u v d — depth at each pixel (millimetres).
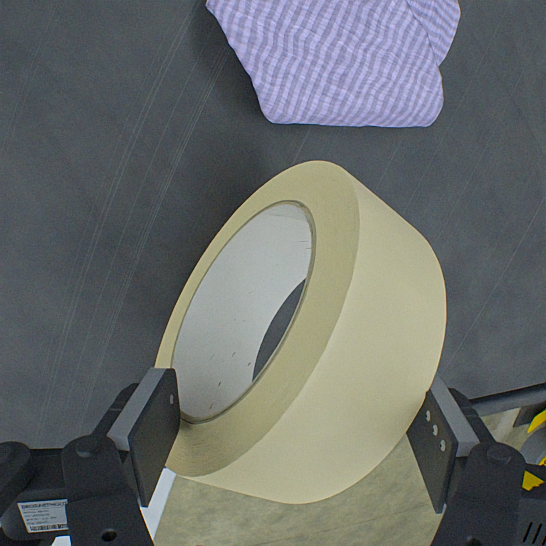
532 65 202
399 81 162
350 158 194
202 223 186
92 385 200
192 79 160
